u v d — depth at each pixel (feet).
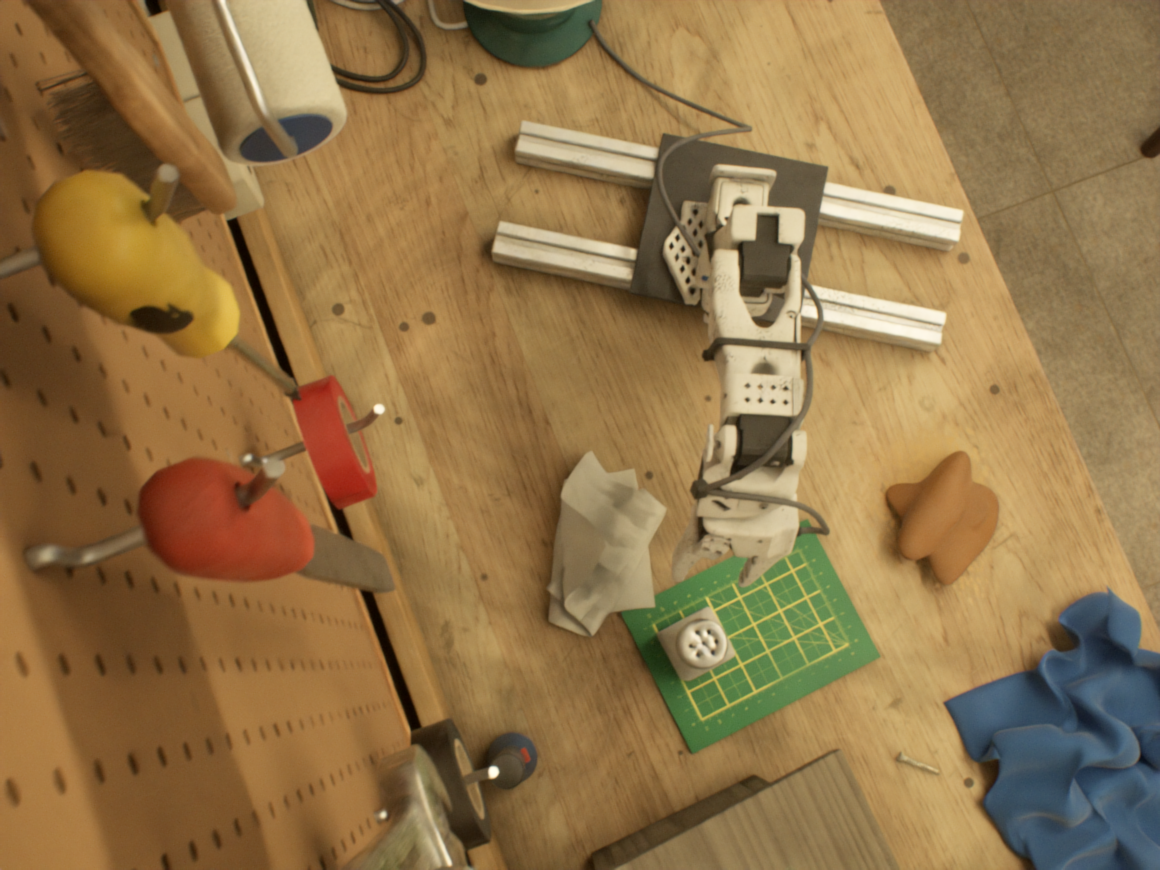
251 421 2.382
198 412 1.925
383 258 4.057
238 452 2.130
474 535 3.938
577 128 4.123
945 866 3.813
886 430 3.994
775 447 2.910
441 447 3.975
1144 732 3.780
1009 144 7.230
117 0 2.715
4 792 0.834
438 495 3.954
